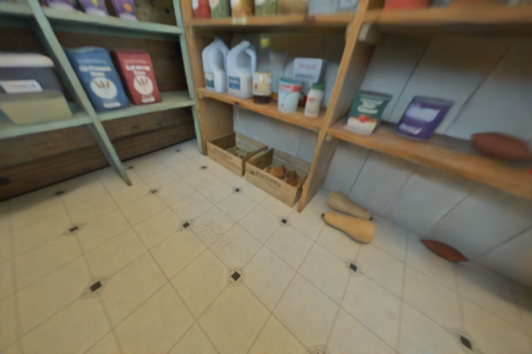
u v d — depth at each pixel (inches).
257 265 25.66
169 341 18.51
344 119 27.01
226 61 34.50
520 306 23.52
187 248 27.08
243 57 31.10
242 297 22.23
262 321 20.39
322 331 20.01
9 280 22.06
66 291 21.51
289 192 33.80
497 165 17.53
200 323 19.87
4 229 27.64
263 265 25.72
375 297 23.24
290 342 19.07
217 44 33.45
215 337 19.00
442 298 23.68
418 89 24.21
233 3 25.30
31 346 17.55
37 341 17.86
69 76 24.58
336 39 27.72
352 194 37.67
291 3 21.32
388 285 24.59
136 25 27.60
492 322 21.82
